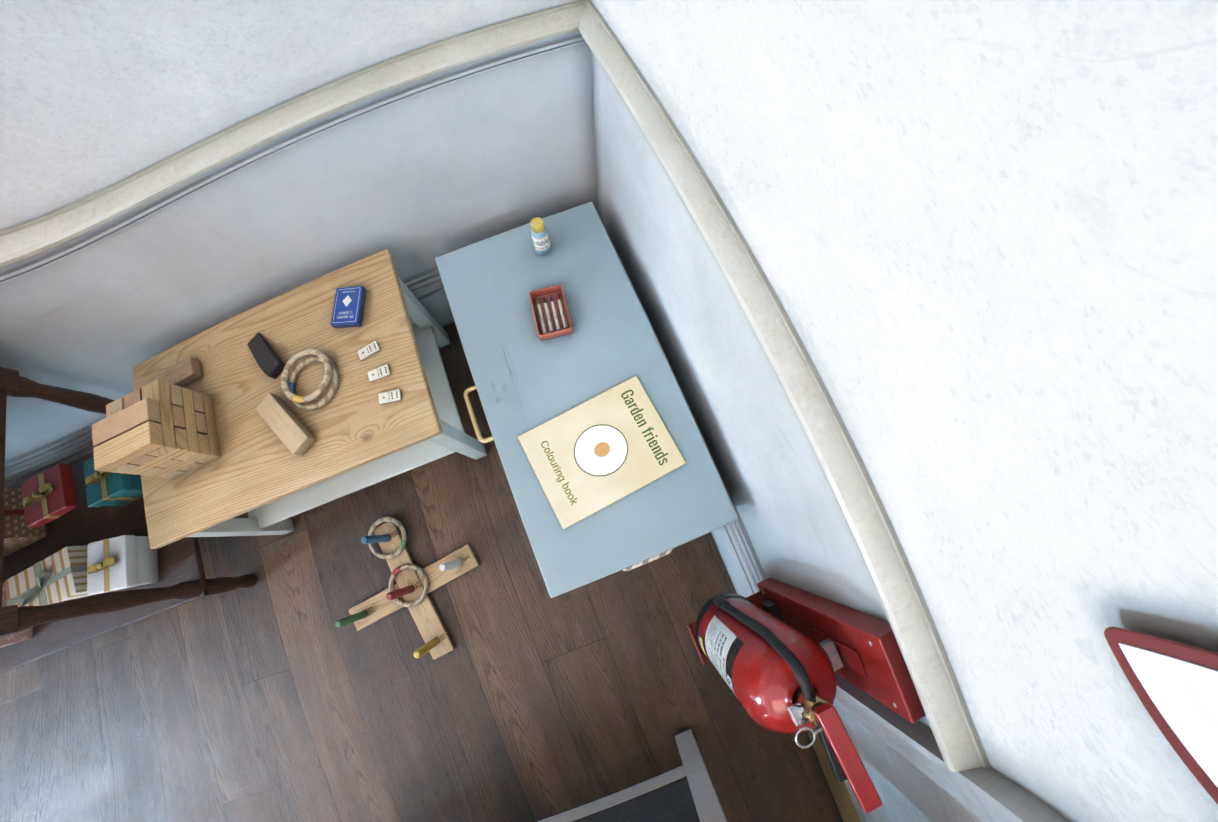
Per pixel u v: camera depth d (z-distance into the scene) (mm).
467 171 926
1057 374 225
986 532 320
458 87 733
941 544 380
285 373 890
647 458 898
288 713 1142
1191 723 192
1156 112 146
